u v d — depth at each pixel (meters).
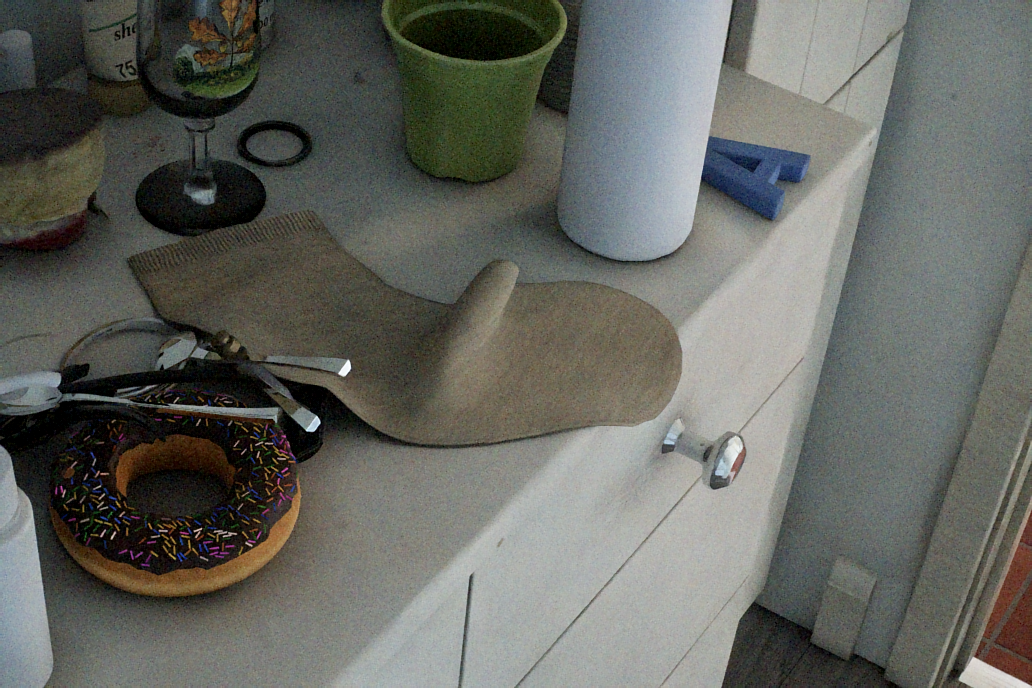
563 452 0.838
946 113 1.491
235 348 0.795
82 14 0.959
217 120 1.009
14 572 0.657
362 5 1.113
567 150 0.930
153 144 0.988
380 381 0.858
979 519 1.674
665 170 0.907
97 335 0.865
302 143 0.999
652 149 0.897
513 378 0.867
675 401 0.973
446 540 0.790
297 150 0.994
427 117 0.958
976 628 1.824
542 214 0.969
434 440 0.832
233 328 0.839
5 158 0.851
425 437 0.832
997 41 1.430
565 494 0.885
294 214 0.947
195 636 0.737
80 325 0.873
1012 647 1.901
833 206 1.078
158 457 0.788
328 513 0.795
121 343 0.866
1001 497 1.648
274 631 0.743
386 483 0.812
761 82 1.086
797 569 1.862
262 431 0.784
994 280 1.550
